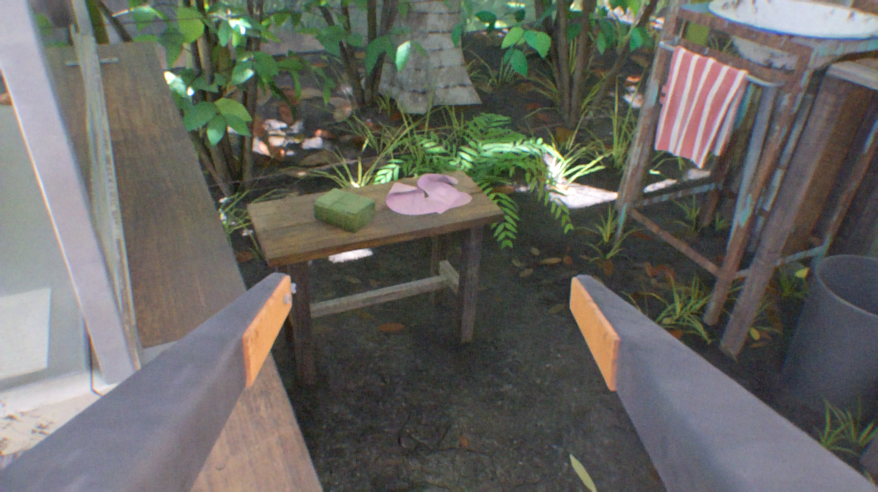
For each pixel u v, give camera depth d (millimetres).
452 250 2209
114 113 940
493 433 1542
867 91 1829
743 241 1756
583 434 1550
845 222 1961
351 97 2914
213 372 117
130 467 88
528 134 2837
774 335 1889
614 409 1621
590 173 2648
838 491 83
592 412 1610
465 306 1735
